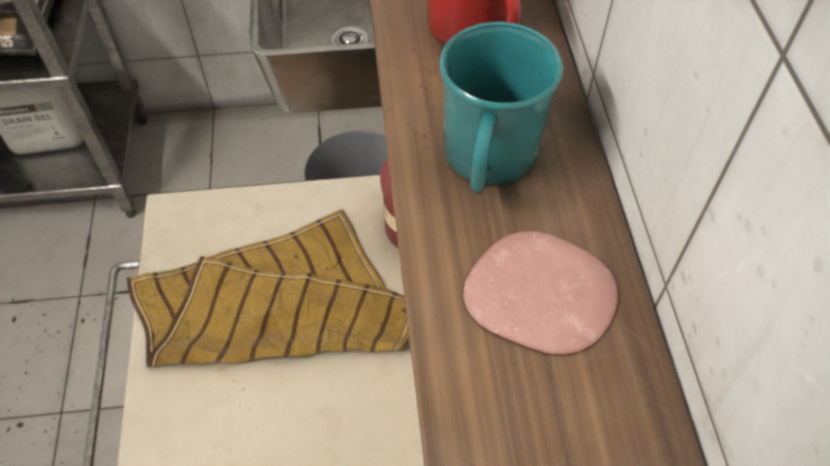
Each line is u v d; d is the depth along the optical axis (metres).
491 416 0.485
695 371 0.479
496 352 0.510
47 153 1.968
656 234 0.523
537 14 0.704
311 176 1.822
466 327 0.520
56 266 1.940
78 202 2.055
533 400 0.491
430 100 0.641
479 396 0.492
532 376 0.500
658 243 0.520
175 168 2.123
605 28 0.588
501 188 0.589
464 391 0.494
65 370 1.779
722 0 0.402
